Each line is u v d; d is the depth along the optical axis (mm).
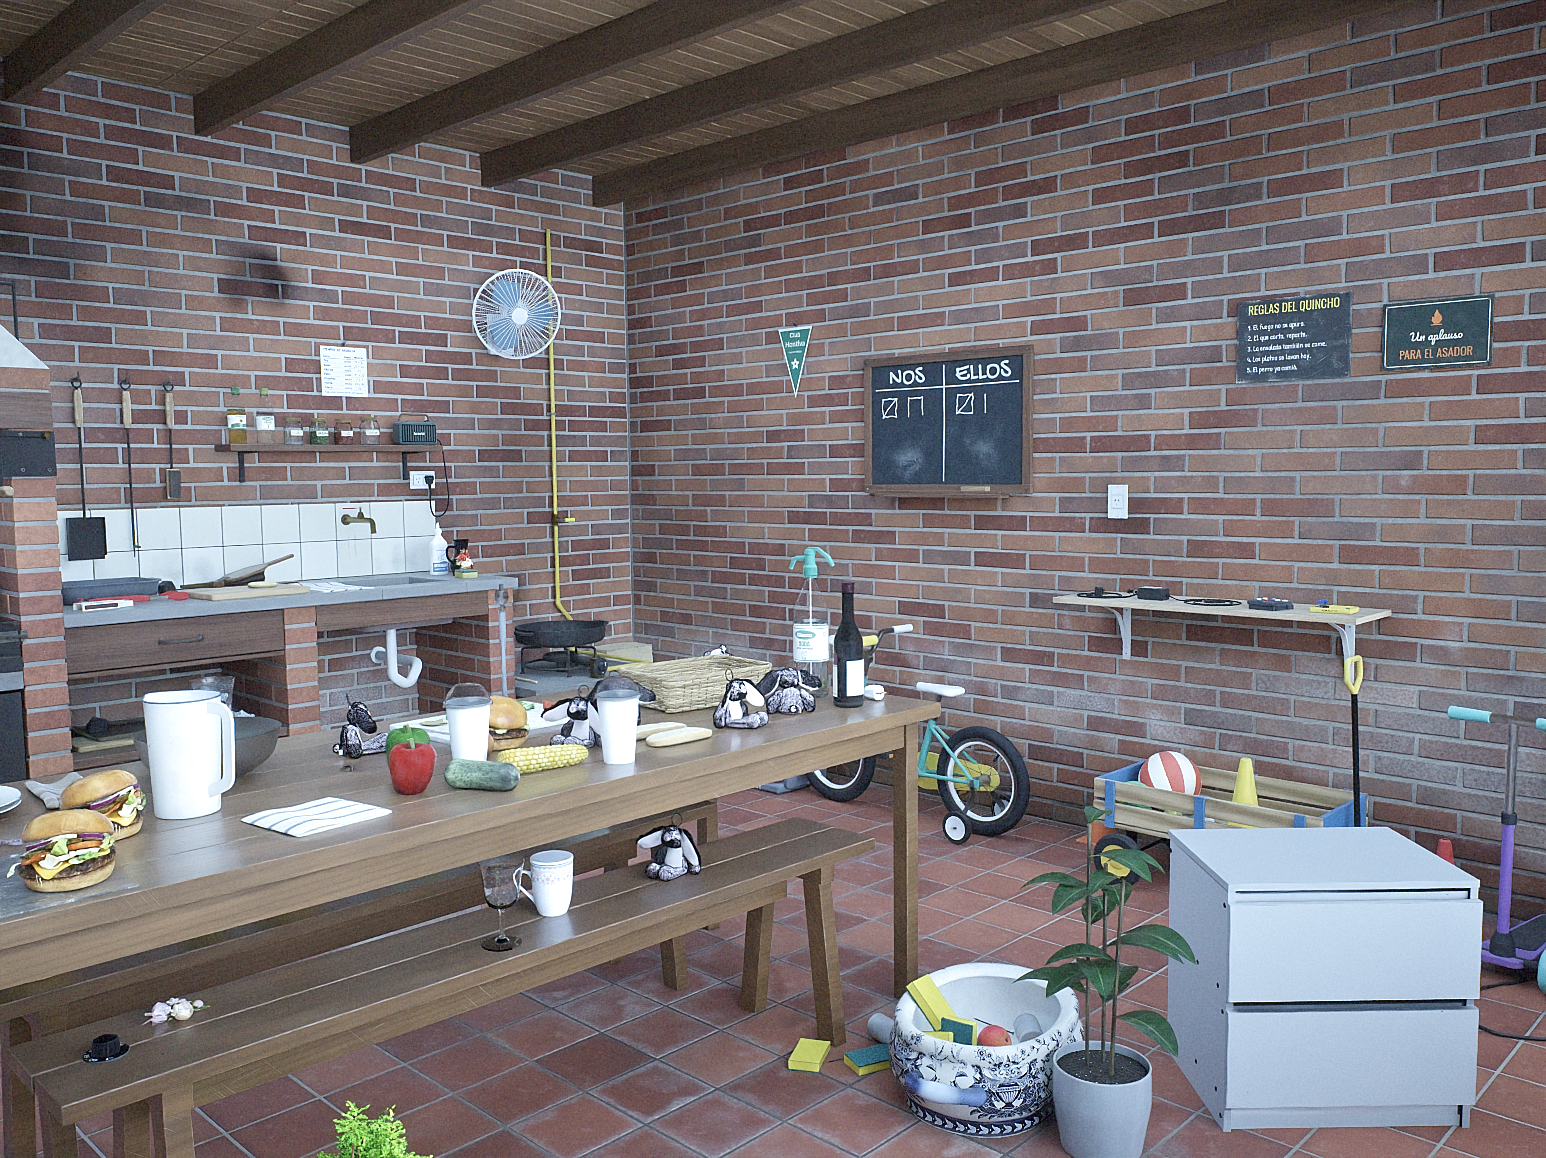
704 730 2674
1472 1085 2469
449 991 2172
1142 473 4344
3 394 3632
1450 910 2438
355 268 5161
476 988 2351
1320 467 3918
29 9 3783
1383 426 3786
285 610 4426
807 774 5080
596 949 2549
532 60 4223
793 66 4237
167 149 4611
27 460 3684
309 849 1922
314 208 5025
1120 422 4388
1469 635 3656
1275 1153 2408
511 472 5761
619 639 6269
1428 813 3769
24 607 3708
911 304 4976
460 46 4161
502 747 2583
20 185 4274
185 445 4716
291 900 1948
